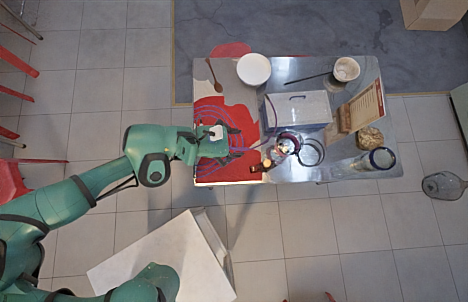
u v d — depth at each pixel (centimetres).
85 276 142.8
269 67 93.7
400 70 188.5
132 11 193.8
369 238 154.5
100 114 169.8
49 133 164.9
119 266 82.7
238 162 88.0
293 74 98.6
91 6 193.6
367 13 202.0
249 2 200.5
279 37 192.4
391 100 181.3
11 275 44.8
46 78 175.6
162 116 171.1
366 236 154.7
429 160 169.8
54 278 142.0
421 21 190.1
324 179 87.5
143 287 50.0
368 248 152.9
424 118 178.4
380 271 149.5
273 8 199.8
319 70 99.5
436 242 155.4
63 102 171.2
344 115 90.9
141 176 56.0
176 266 83.3
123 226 151.0
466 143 172.6
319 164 88.9
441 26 195.0
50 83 174.6
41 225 47.4
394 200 161.5
